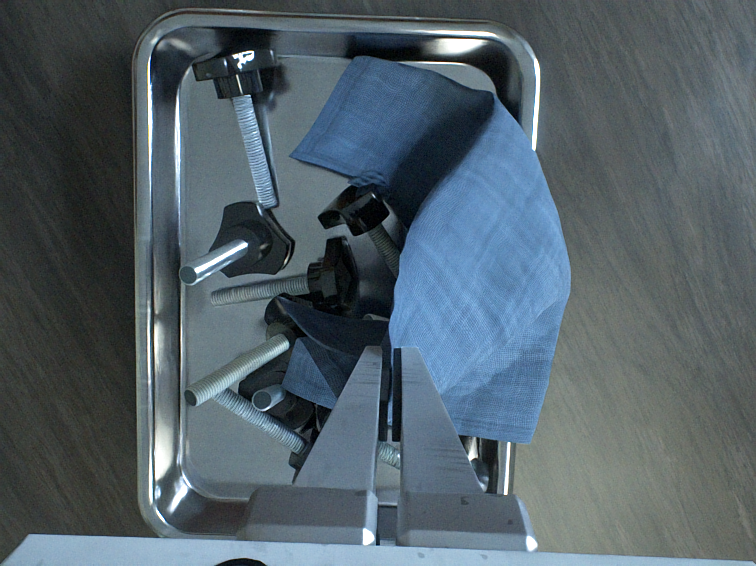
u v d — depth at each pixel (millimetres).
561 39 281
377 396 133
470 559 73
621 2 279
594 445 306
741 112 285
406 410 127
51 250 293
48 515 310
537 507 310
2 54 282
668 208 291
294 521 85
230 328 297
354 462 105
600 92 284
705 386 302
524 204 238
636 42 281
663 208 291
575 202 290
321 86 283
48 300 296
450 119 280
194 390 229
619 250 293
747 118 286
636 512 310
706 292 296
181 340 298
